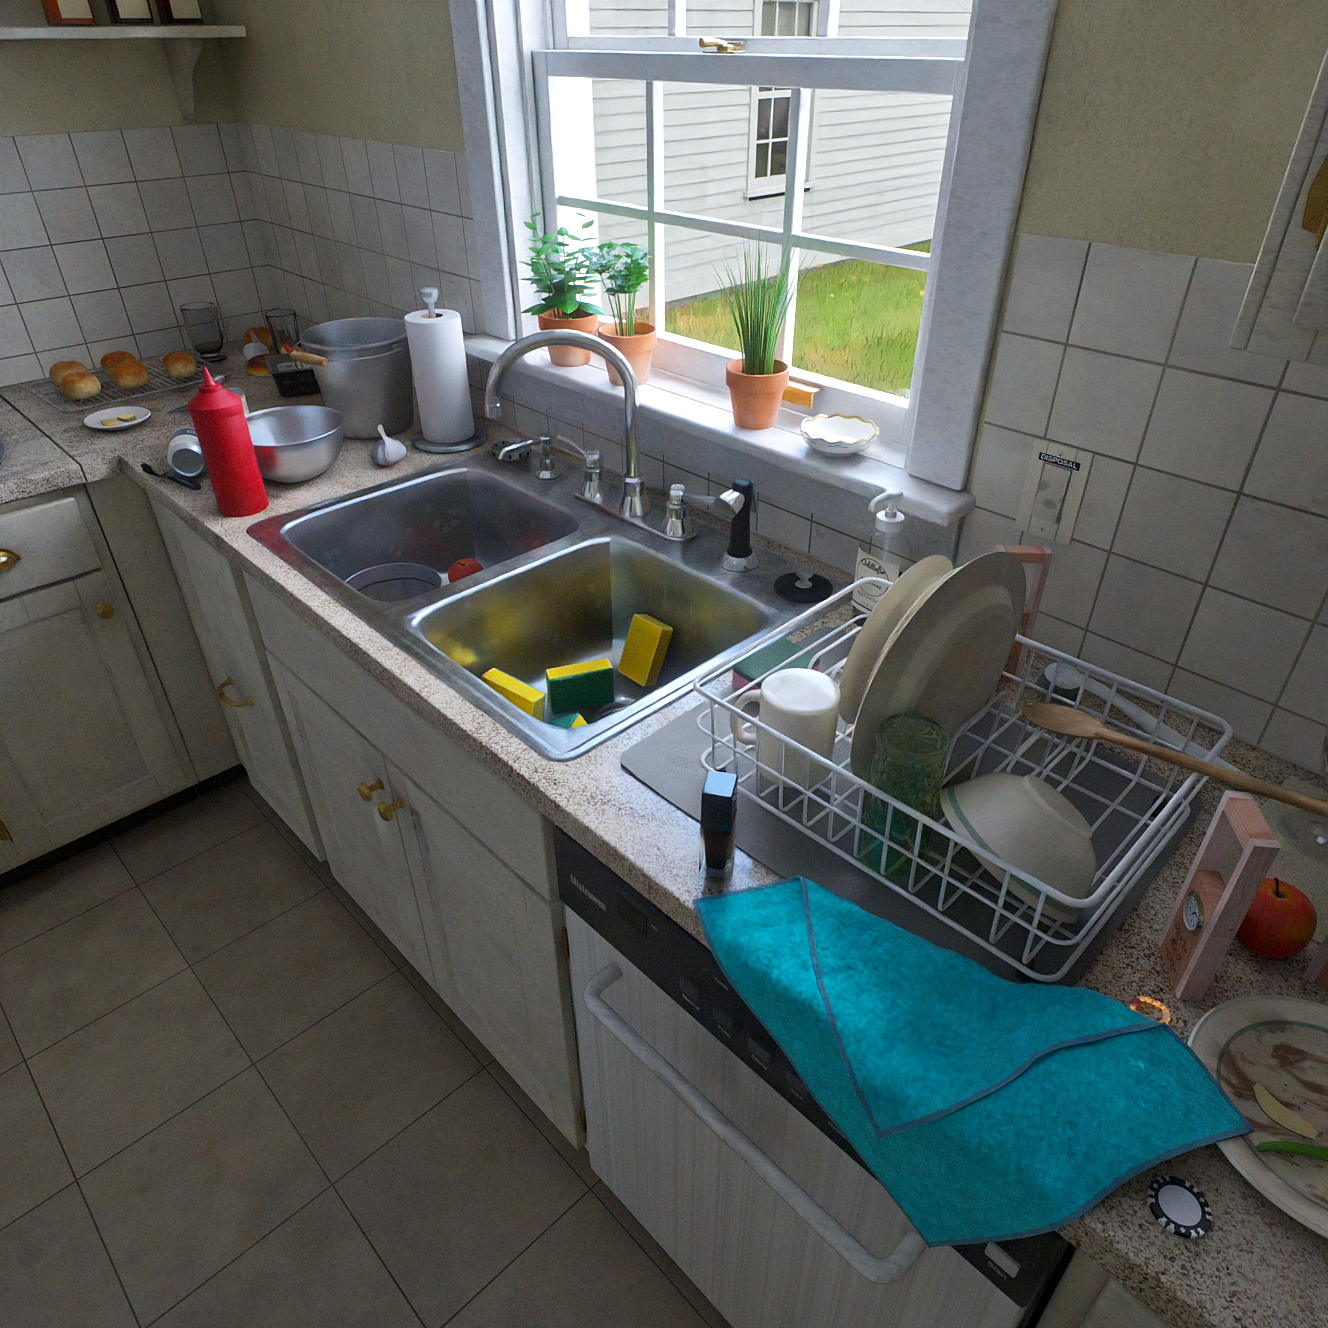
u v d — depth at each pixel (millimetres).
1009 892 872
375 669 1221
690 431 1422
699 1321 1387
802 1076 816
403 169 1808
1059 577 1146
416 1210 1518
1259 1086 701
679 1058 1033
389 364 1779
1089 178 953
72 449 1810
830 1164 880
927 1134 716
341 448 1809
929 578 948
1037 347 1052
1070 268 993
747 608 1327
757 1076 915
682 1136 1117
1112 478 1050
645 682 1467
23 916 2024
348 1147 1604
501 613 1398
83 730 1970
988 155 998
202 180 2239
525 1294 1417
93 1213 1516
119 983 1881
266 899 2061
